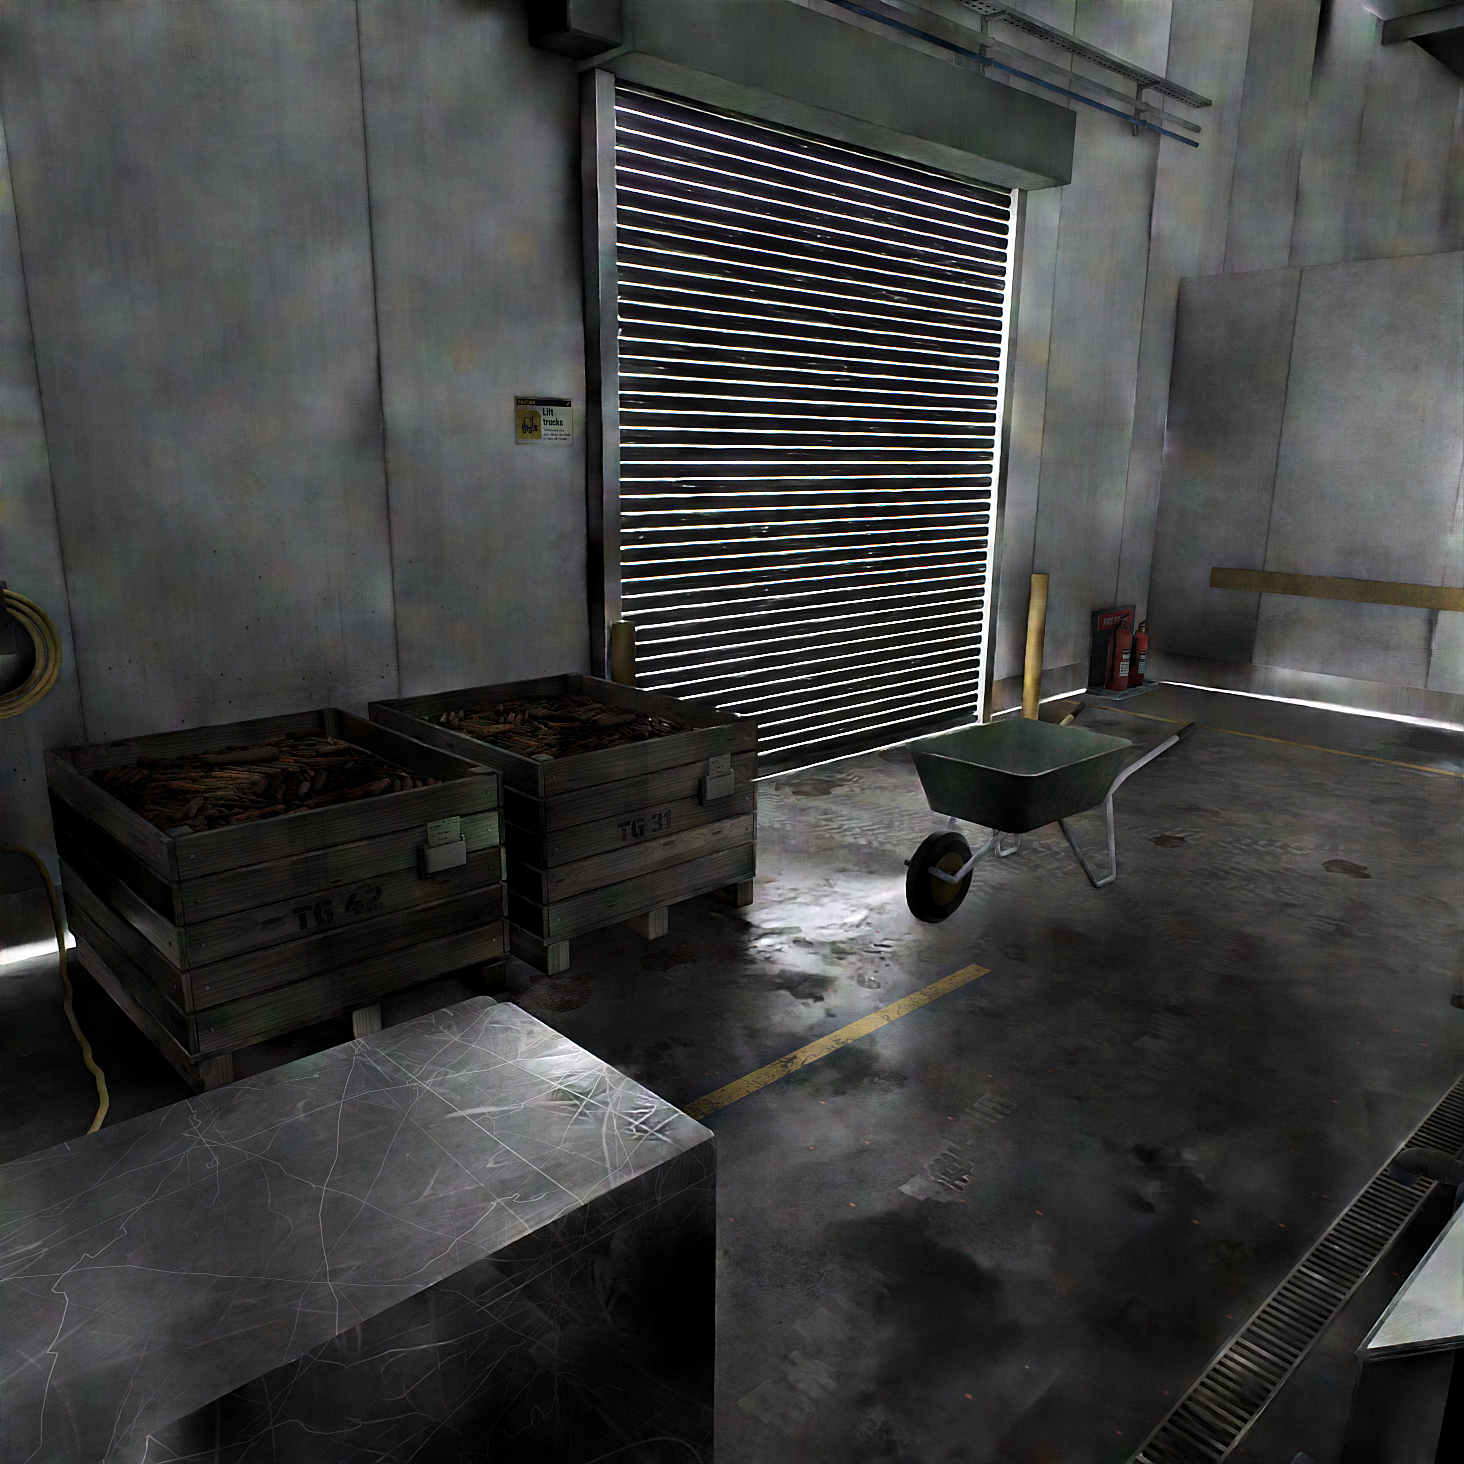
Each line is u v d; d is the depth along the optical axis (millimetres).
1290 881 4900
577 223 4938
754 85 4953
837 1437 2119
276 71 4011
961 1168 2913
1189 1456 2095
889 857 5109
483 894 3673
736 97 5099
